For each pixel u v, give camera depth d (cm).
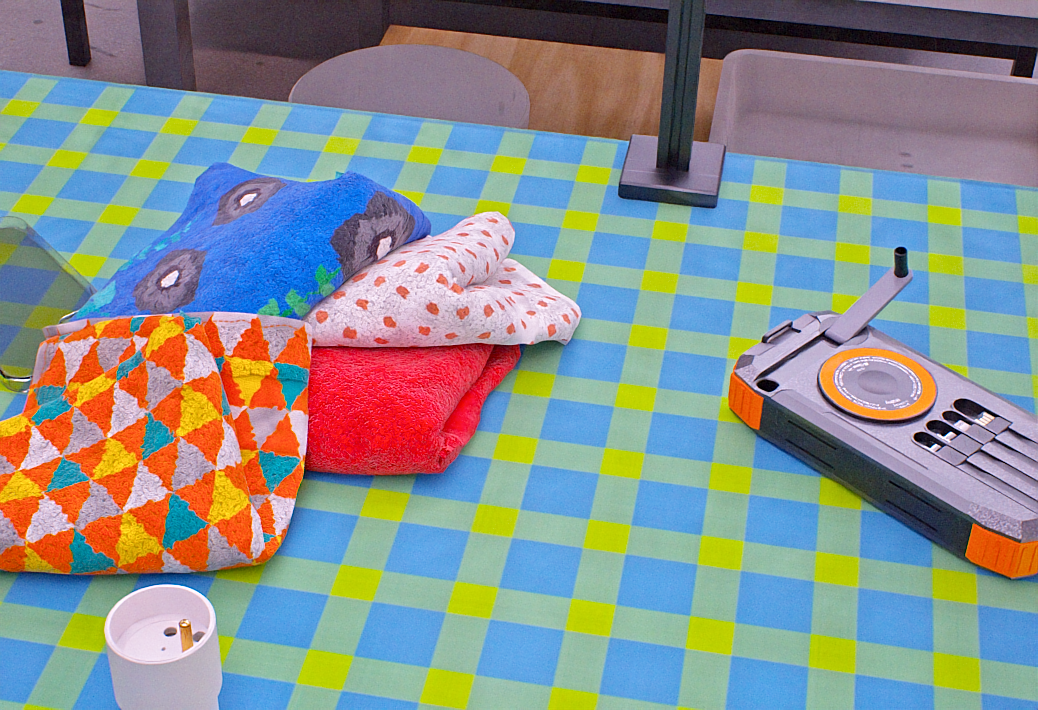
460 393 85.3
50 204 102.8
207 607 69.2
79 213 102.1
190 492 77.1
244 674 73.8
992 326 95.4
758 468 85.3
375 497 82.9
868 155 239.3
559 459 85.5
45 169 105.9
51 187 104.3
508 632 76.1
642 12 275.4
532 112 247.5
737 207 104.5
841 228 102.9
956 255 100.9
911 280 90.7
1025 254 101.2
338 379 83.9
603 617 77.0
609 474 84.7
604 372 91.2
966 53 269.7
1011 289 98.3
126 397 80.3
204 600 69.5
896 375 86.0
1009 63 310.3
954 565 80.2
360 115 112.2
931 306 96.7
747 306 96.3
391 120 111.8
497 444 86.3
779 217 103.7
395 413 82.1
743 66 245.7
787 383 85.6
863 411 83.6
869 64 243.6
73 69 299.6
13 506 77.3
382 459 82.1
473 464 85.0
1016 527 77.9
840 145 241.3
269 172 106.3
